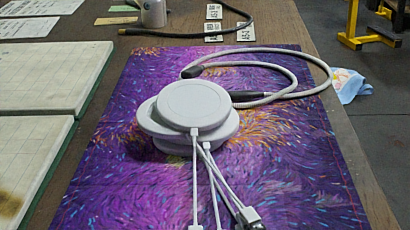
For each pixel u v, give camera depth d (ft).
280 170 1.343
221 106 1.425
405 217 5.386
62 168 1.397
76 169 1.384
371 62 9.340
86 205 1.238
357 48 9.883
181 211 1.201
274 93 1.717
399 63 9.247
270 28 2.447
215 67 2.014
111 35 2.439
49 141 1.463
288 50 2.105
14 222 1.142
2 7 2.978
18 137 1.491
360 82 7.924
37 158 1.381
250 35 2.345
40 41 2.397
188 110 1.408
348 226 1.134
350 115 7.503
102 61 2.026
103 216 1.197
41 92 1.754
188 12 2.751
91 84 1.845
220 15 2.656
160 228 1.151
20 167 1.343
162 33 2.376
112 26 2.571
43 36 2.453
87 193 1.281
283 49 2.118
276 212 1.187
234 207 1.210
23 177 1.300
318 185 1.277
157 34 2.384
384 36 10.183
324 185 1.276
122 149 1.471
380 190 1.254
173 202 1.234
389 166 6.261
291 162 1.376
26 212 1.211
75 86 1.790
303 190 1.260
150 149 1.463
